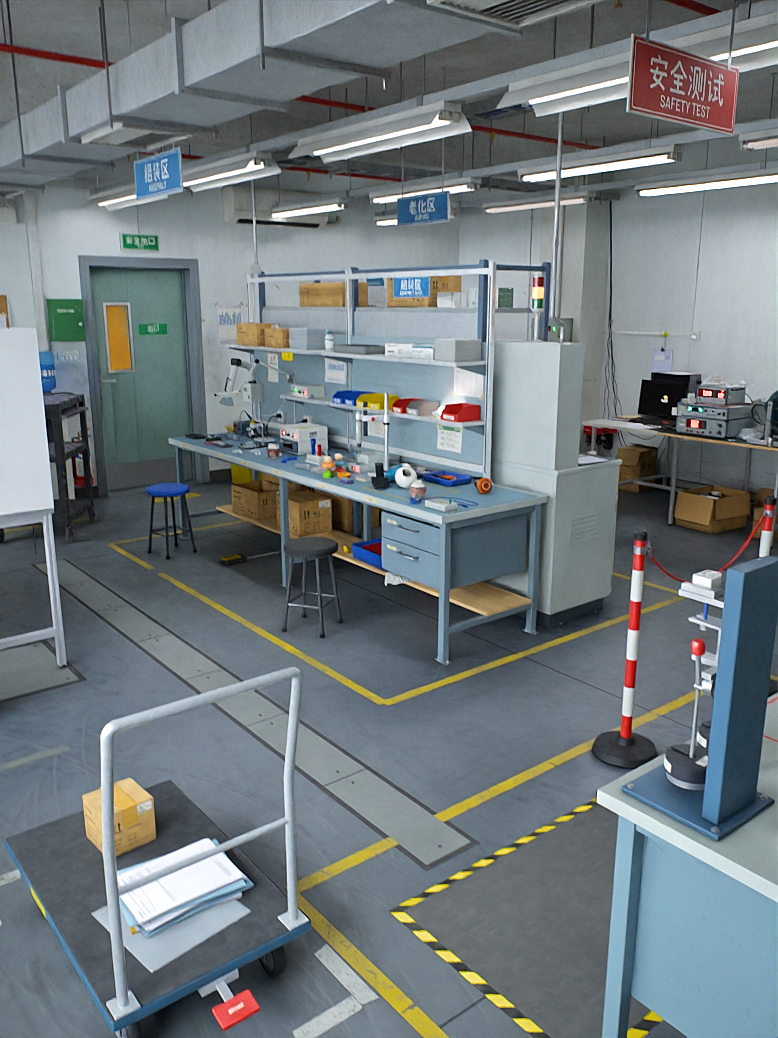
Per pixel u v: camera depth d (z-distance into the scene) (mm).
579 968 2345
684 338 7986
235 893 2336
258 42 2580
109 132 3633
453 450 5042
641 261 8218
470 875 2725
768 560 1568
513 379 4724
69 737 3597
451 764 3389
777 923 1564
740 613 1517
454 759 3426
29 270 7245
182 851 2461
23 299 7260
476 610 4538
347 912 2567
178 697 3962
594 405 8816
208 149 8003
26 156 4337
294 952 2409
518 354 4667
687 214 7770
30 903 2604
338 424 5934
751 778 1672
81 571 5811
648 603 5201
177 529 6888
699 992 1728
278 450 5596
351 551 5574
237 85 2964
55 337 7367
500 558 4525
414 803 3122
